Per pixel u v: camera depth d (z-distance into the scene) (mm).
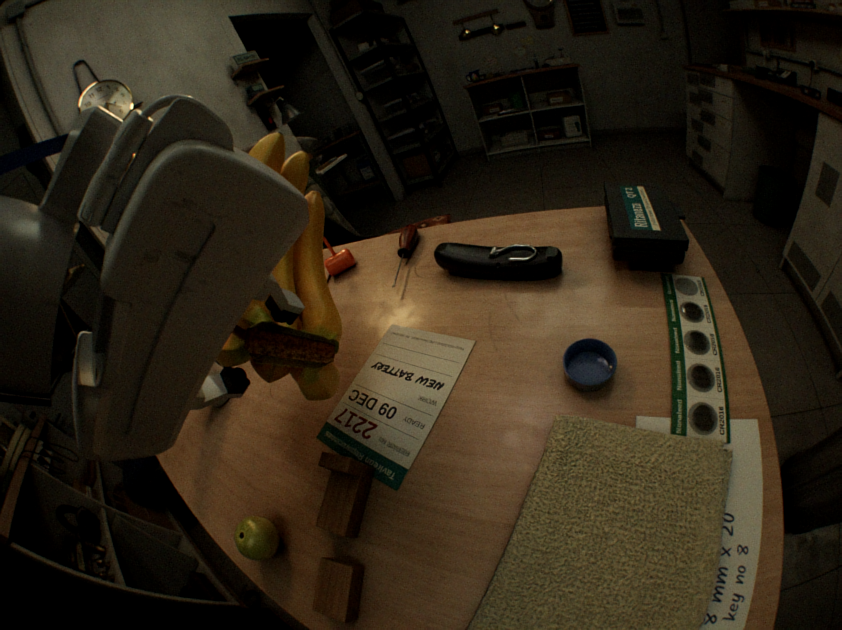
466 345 261
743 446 104
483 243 366
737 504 84
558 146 2440
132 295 71
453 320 290
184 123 60
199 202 74
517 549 128
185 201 70
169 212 67
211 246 89
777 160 767
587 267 271
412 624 112
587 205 1632
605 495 129
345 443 231
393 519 172
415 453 204
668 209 217
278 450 249
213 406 341
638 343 194
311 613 126
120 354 67
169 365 102
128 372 85
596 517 122
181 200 68
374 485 196
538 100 2441
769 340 619
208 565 671
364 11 1439
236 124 1133
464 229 409
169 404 113
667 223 206
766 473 83
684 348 171
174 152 58
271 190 94
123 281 65
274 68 2137
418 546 153
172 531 717
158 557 537
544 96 2383
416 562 145
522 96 2360
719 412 127
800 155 597
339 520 166
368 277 411
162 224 67
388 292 366
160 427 114
